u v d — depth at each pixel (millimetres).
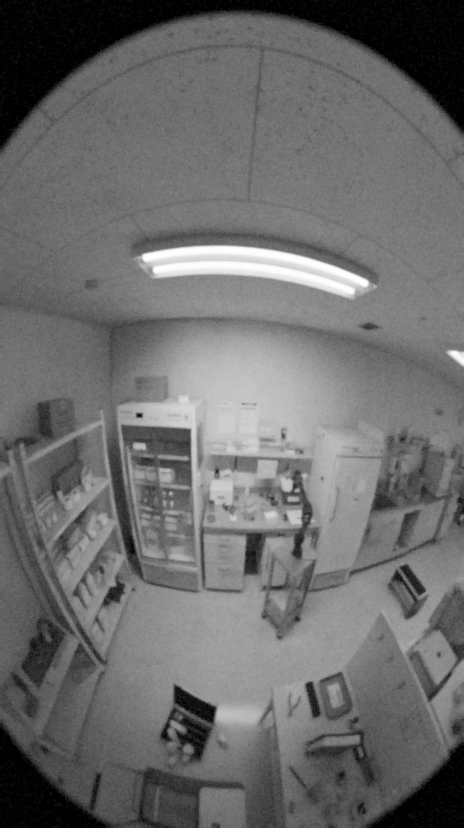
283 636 1611
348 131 146
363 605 1755
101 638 1146
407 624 1294
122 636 1364
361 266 663
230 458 2367
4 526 573
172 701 974
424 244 320
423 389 2191
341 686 624
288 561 1494
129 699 861
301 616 1800
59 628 770
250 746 707
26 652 407
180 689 925
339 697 570
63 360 1247
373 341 1857
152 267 774
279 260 763
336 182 306
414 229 298
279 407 2244
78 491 1201
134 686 982
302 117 157
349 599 1883
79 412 1556
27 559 750
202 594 2048
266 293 1265
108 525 1575
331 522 1771
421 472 2283
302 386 2194
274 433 2240
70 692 567
